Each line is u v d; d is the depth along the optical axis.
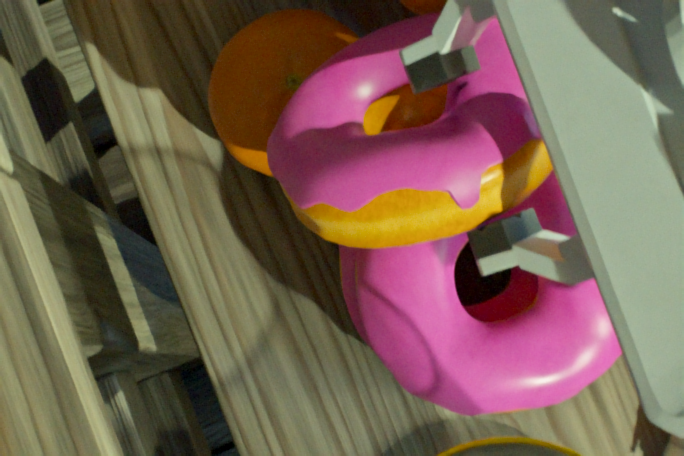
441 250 0.544
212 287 0.618
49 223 0.691
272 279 0.618
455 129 0.494
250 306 0.617
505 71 0.507
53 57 1.301
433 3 0.557
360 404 0.614
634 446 0.613
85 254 0.771
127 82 0.625
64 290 0.658
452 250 0.548
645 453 0.613
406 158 0.488
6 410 0.452
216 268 0.618
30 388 0.452
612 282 0.461
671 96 0.437
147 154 0.622
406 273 0.541
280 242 0.619
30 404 0.452
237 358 0.615
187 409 1.260
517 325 0.546
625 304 0.459
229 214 0.620
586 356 0.543
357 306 0.585
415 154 0.488
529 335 0.543
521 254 0.490
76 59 1.440
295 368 0.615
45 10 1.444
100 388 0.927
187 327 1.192
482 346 0.541
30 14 1.254
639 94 0.441
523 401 0.542
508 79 0.503
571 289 0.541
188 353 1.127
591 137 0.454
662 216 0.445
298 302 0.617
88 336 0.674
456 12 0.483
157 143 0.623
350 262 0.587
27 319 0.454
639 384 0.464
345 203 0.494
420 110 0.546
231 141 0.585
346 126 0.516
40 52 1.249
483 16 0.477
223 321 0.617
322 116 0.520
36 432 0.451
